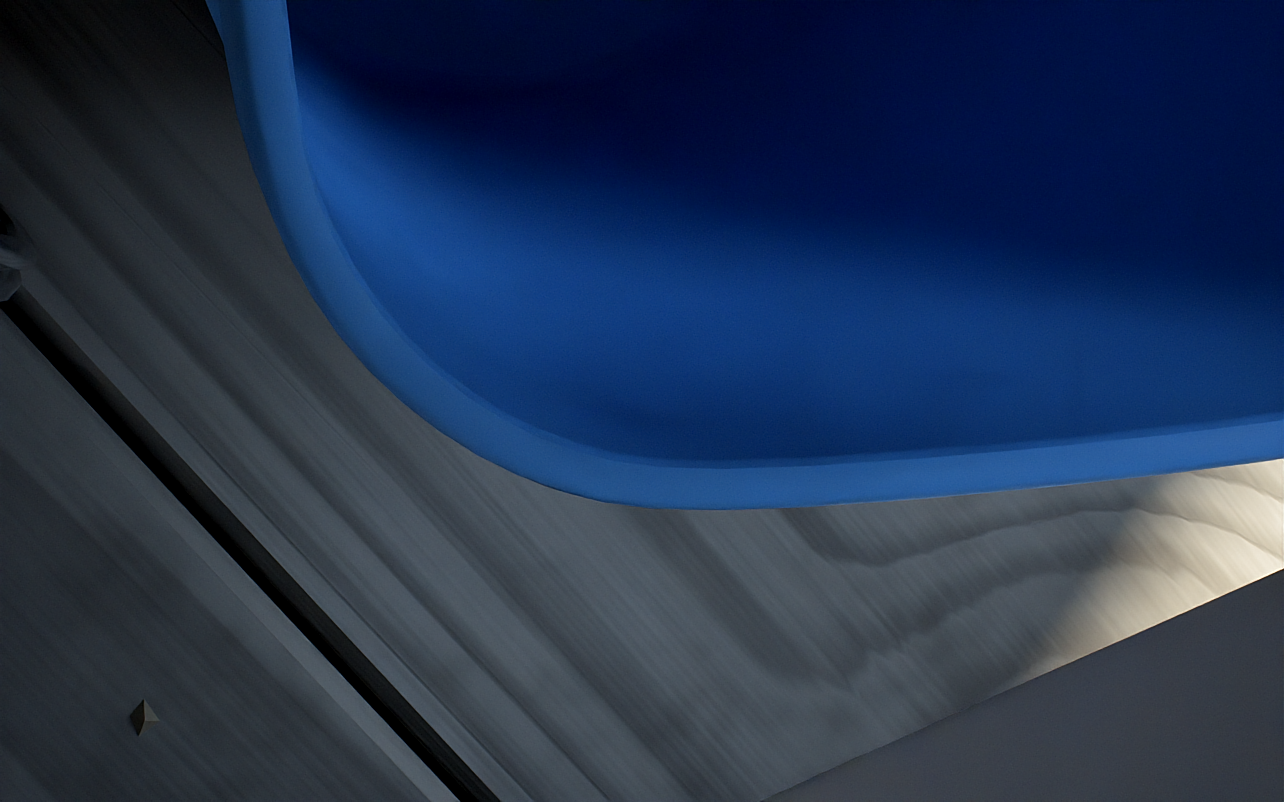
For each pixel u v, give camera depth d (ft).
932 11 0.626
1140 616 0.783
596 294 0.493
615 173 0.602
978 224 0.536
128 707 0.717
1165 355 0.450
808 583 0.757
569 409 0.411
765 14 0.686
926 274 0.508
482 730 0.742
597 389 0.428
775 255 0.526
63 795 0.716
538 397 0.411
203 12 0.694
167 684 0.718
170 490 0.722
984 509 0.766
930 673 0.770
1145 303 0.478
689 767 0.758
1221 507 0.784
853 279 0.506
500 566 0.736
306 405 0.716
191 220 0.702
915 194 0.562
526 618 0.740
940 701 0.773
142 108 0.694
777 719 0.762
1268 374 0.437
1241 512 0.786
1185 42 0.541
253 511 0.717
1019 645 0.776
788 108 0.635
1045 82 0.573
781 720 0.762
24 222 0.692
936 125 0.589
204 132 0.699
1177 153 0.523
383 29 0.696
